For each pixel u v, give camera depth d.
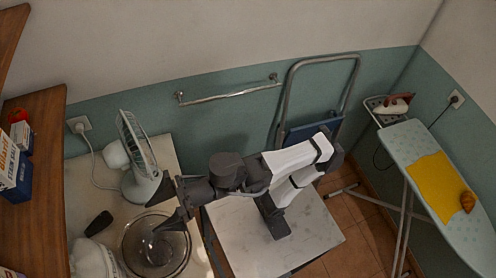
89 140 1.052
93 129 1.015
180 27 0.828
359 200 2.114
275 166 0.622
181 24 0.821
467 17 1.064
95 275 0.646
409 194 1.738
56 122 0.705
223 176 0.521
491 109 1.075
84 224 0.924
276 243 0.939
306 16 0.976
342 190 2.118
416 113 1.544
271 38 1.007
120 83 0.904
